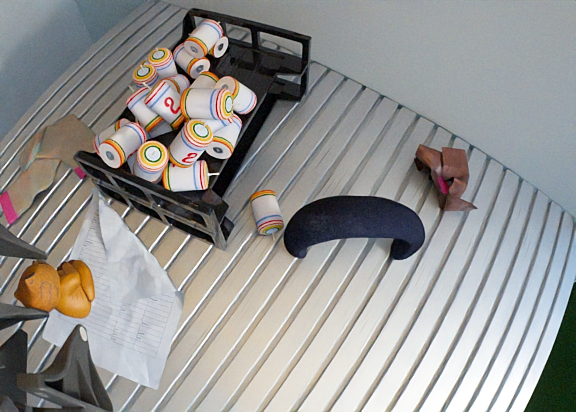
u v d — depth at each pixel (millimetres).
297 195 655
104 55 803
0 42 1095
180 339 573
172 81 571
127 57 795
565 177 584
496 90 560
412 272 612
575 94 448
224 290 592
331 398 536
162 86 504
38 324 563
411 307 577
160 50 606
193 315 586
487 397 510
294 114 722
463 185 607
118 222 618
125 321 570
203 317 575
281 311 579
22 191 653
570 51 401
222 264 609
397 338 558
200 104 487
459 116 660
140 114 534
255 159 697
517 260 602
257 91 640
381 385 530
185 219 550
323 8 645
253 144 680
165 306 581
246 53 677
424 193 668
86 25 1449
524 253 606
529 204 644
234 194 657
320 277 611
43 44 1307
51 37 1325
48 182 661
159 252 617
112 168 516
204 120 526
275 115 721
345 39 679
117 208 649
